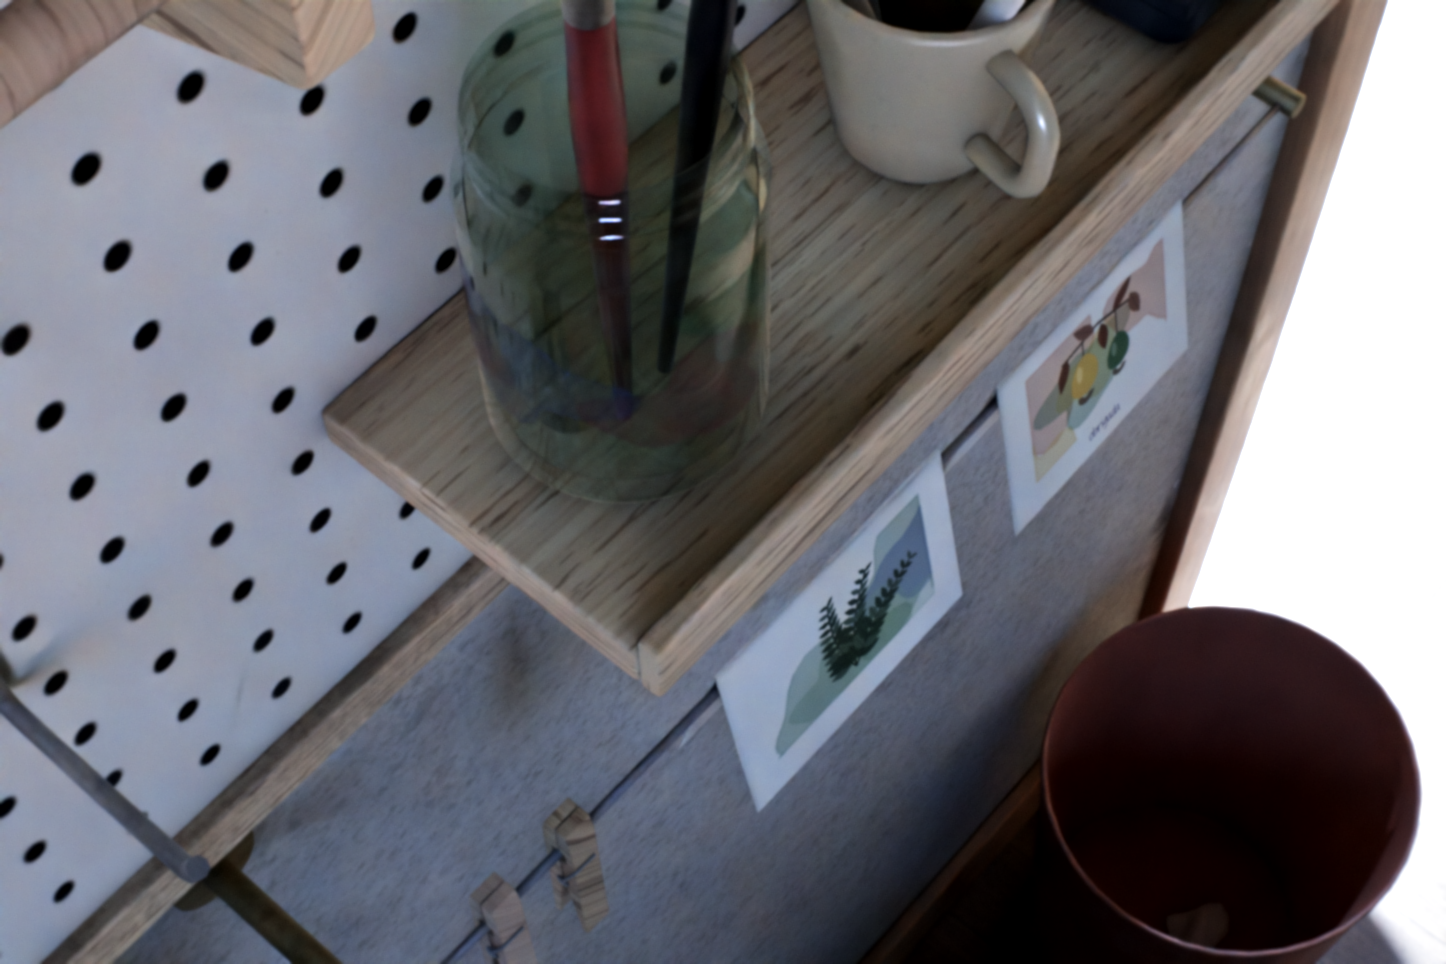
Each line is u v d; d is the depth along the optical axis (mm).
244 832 563
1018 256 504
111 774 505
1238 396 1293
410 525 552
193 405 447
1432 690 1628
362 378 491
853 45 469
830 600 668
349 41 280
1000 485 1047
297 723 564
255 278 439
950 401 494
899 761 1211
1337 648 1328
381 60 429
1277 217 1143
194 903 622
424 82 445
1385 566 1688
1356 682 1330
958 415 933
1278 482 1733
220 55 293
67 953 530
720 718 917
